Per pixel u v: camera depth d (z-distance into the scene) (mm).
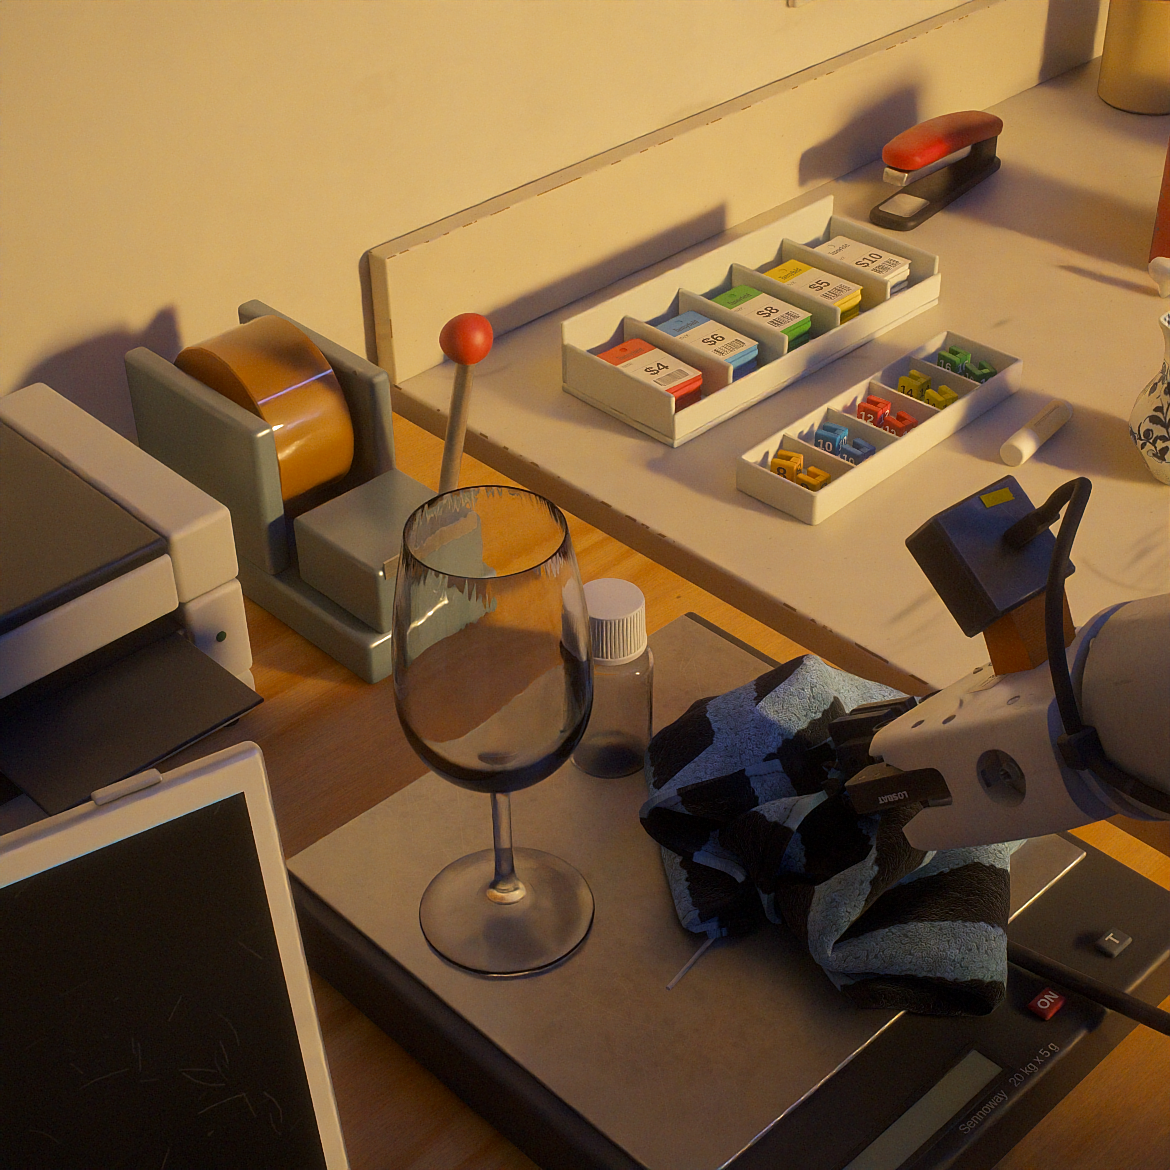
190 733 842
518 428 1186
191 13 1028
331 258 1173
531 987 765
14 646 838
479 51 1186
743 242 1283
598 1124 711
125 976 499
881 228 1401
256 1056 532
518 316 1284
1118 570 1056
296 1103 547
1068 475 1133
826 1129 711
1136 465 1141
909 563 1065
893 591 1044
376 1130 761
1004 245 1376
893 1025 750
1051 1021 750
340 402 1012
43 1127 503
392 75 1145
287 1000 530
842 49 1440
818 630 1025
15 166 993
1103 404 1198
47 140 1000
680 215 1358
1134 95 1553
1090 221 1406
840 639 1015
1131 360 1241
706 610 1033
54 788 814
